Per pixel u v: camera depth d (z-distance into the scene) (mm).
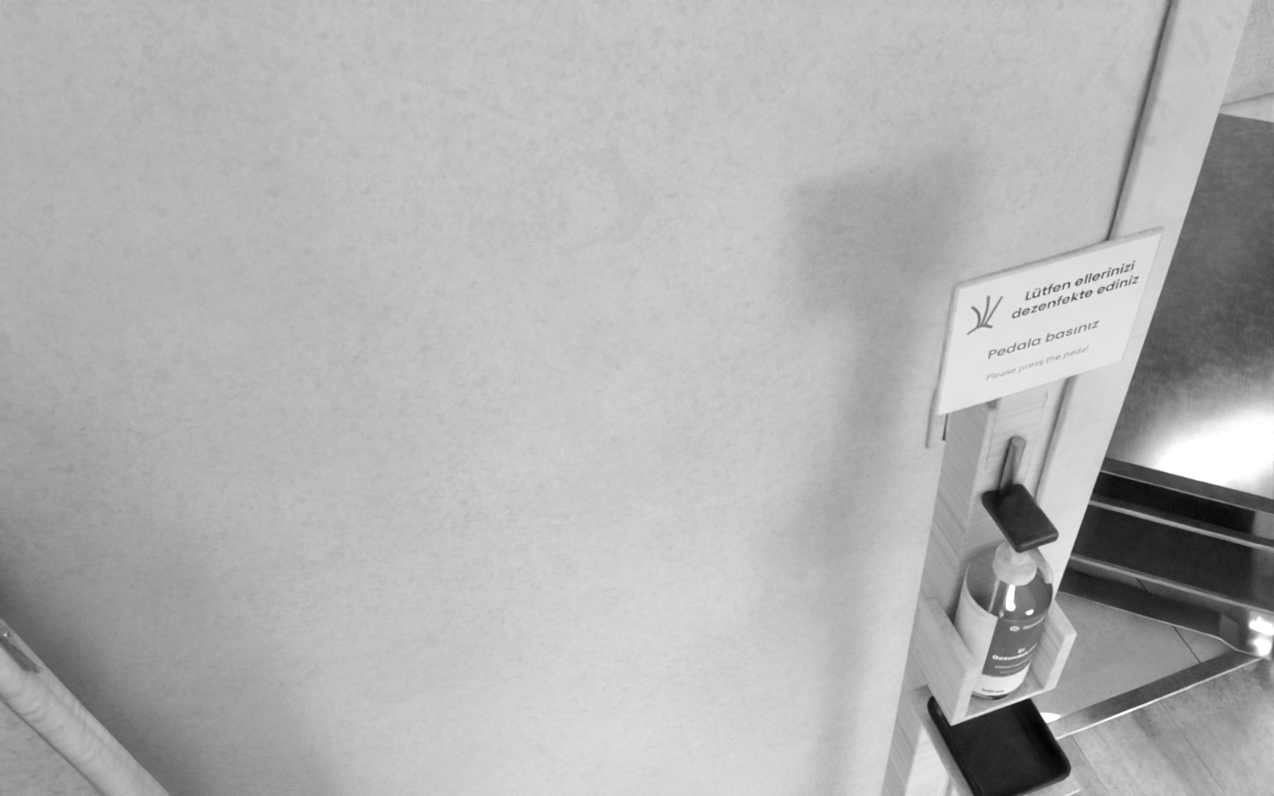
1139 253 692
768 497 1006
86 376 685
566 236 726
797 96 706
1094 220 878
